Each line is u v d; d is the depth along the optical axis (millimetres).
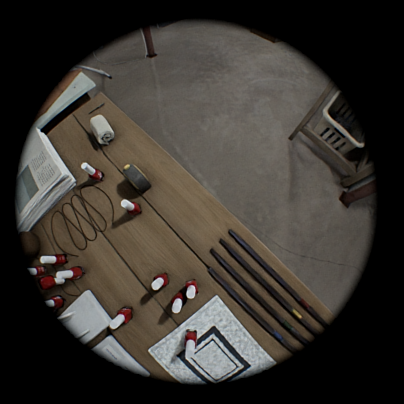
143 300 365
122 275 381
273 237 1169
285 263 1114
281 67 1763
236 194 1267
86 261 390
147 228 416
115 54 1868
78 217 423
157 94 1588
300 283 374
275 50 1901
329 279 1071
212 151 1381
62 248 398
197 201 437
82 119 527
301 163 1352
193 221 421
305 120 1171
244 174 1318
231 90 1605
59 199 436
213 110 1518
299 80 1696
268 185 1290
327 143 1180
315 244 1150
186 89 1607
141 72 1709
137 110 1524
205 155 1370
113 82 1668
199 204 434
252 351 326
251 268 377
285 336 337
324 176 1317
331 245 1145
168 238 408
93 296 358
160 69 1719
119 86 1642
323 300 1027
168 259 394
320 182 1300
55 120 580
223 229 415
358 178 1108
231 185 1289
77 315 330
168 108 1527
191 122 1473
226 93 1591
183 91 1598
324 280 1070
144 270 386
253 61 1780
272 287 373
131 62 1781
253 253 387
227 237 409
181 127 1456
